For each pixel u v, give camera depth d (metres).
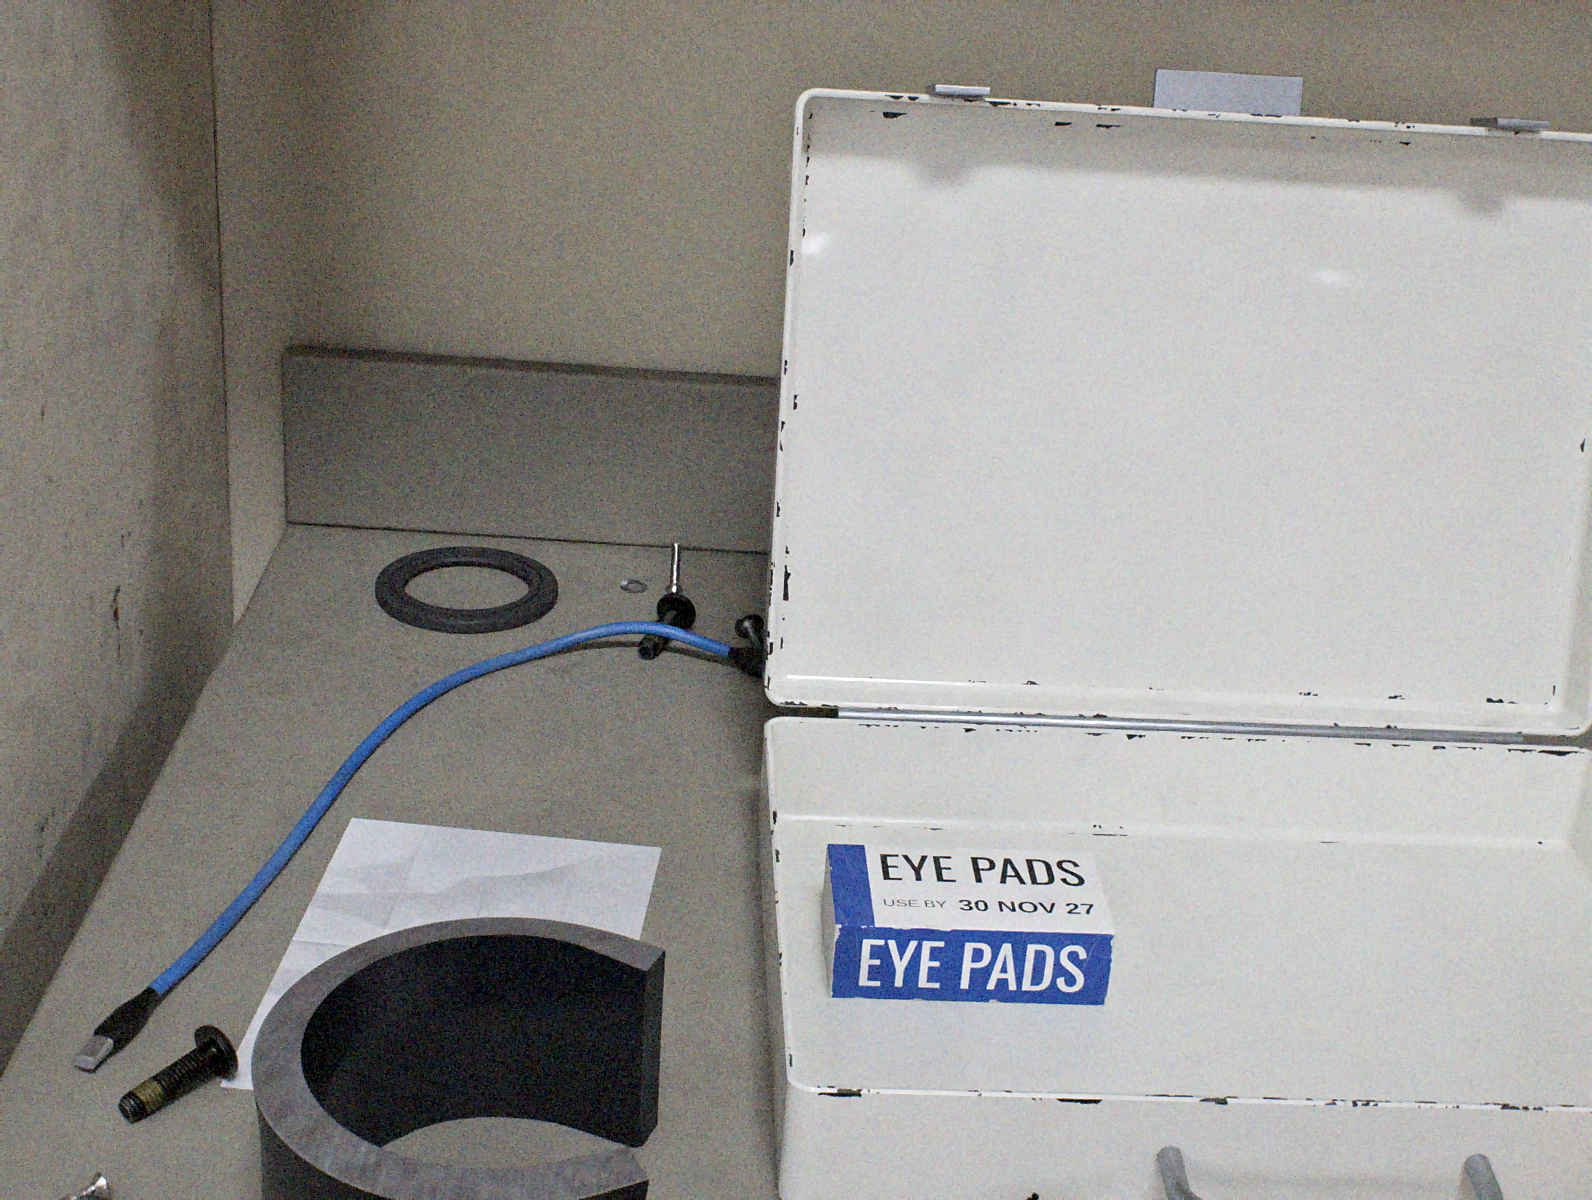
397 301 1.174
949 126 0.933
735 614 1.143
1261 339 0.958
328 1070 0.718
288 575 1.147
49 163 0.878
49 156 0.877
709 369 1.189
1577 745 1.080
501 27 1.116
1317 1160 0.746
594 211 1.154
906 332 0.948
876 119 0.930
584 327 1.180
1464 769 0.969
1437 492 0.976
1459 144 0.948
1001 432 0.958
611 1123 0.768
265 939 0.863
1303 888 0.941
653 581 1.171
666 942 0.880
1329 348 0.961
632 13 1.113
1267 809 0.972
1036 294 0.948
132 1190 0.734
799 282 0.941
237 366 1.188
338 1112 0.731
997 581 0.970
